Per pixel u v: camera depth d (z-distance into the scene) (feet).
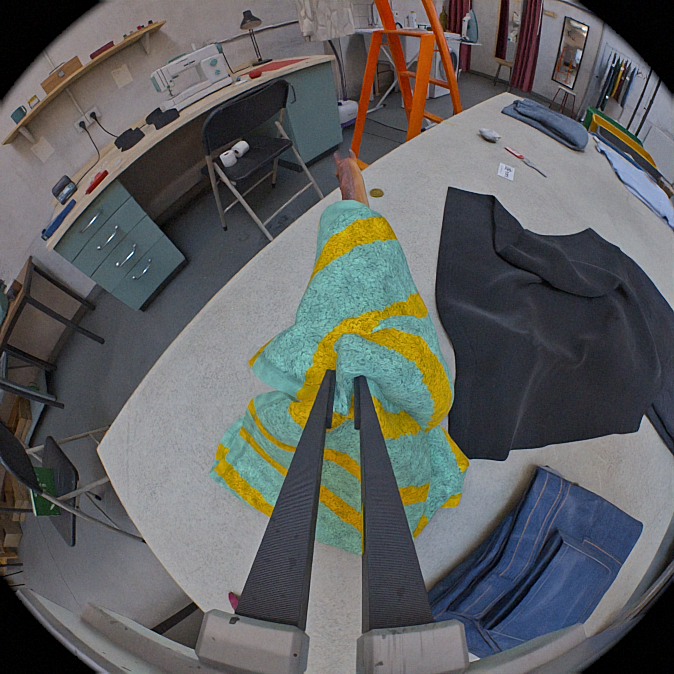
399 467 0.475
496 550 0.515
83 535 2.628
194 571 0.648
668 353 0.601
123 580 2.297
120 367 3.919
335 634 0.520
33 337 3.547
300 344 0.462
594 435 0.643
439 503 0.627
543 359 0.675
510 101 1.772
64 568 2.177
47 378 4.235
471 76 8.419
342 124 5.464
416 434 0.539
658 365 0.580
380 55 4.863
